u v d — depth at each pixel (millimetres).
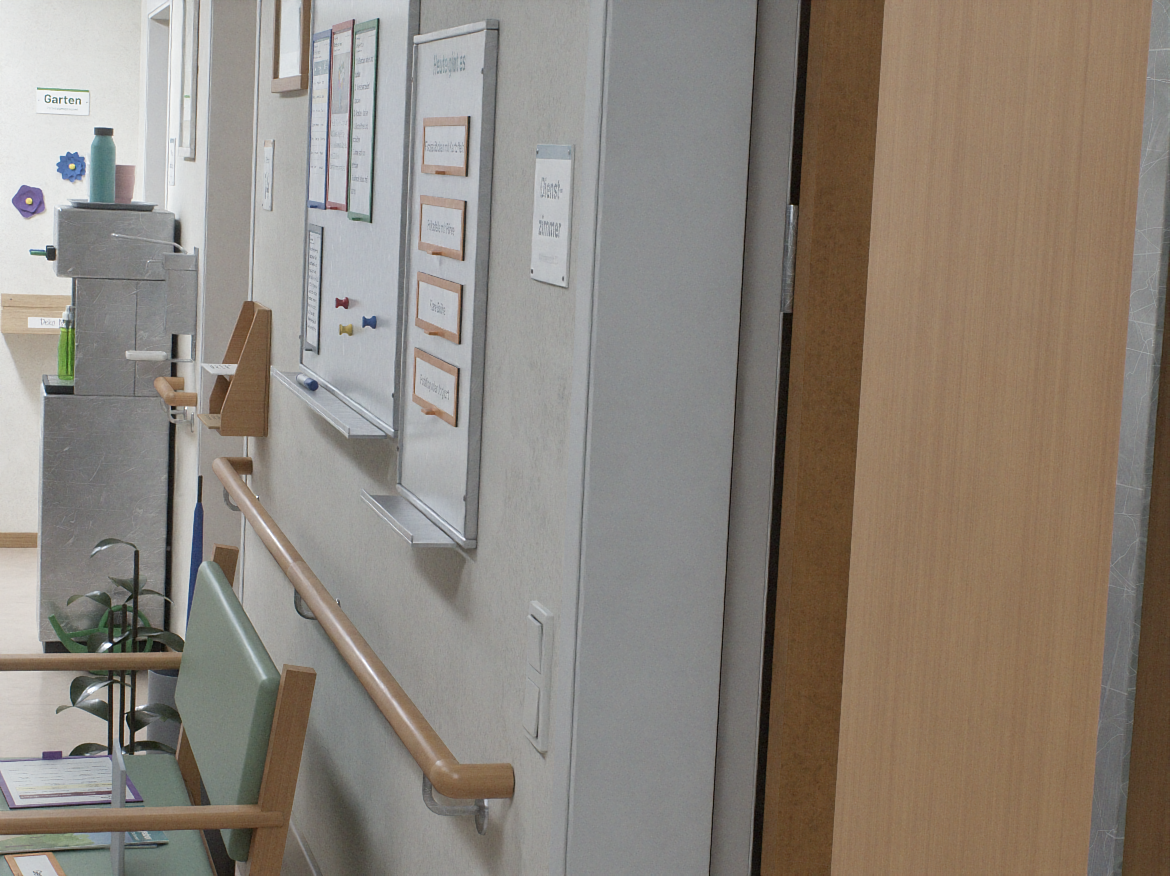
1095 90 923
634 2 2304
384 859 3467
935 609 1068
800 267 2372
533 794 2561
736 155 2350
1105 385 911
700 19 2323
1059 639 946
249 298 5263
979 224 1028
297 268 4514
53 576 7122
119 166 7147
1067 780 937
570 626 2399
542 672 2495
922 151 1092
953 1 1060
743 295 2386
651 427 2364
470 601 2901
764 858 2449
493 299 2800
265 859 3368
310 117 4256
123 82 9049
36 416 9127
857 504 1164
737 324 2373
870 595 1146
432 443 3095
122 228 7042
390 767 3431
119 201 7171
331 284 3998
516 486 2665
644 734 2404
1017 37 994
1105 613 908
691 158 2339
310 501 4288
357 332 3717
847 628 1175
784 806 2411
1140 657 886
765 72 2362
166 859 3700
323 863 4059
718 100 2338
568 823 2412
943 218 1067
